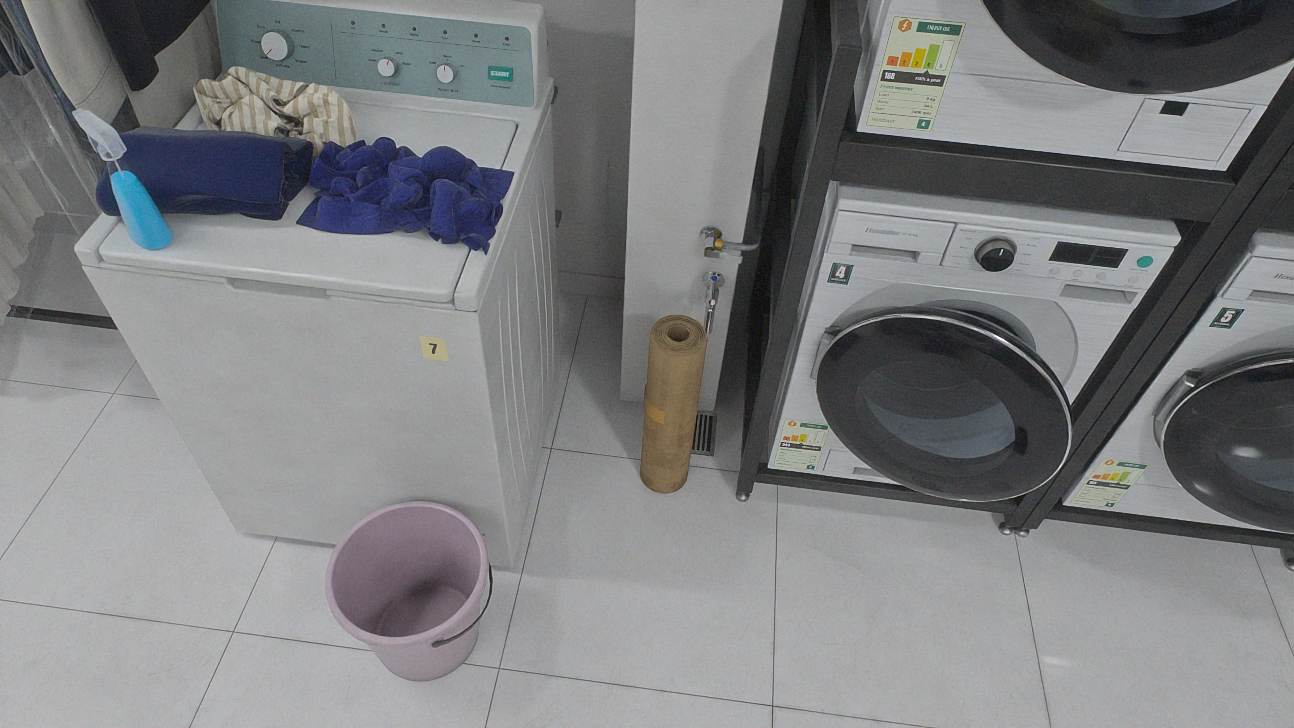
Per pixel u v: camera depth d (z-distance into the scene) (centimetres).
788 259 166.3
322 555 212.0
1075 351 175.6
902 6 127.8
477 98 177.5
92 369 247.0
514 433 190.5
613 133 231.7
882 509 228.2
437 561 200.8
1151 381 179.9
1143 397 182.5
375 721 186.8
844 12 140.0
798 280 168.4
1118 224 153.0
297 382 164.5
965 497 183.7
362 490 190.9
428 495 189.1
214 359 162.3
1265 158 137.8
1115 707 196.2
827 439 205.4
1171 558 222.5
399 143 168.3
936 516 227.6
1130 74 115.2
